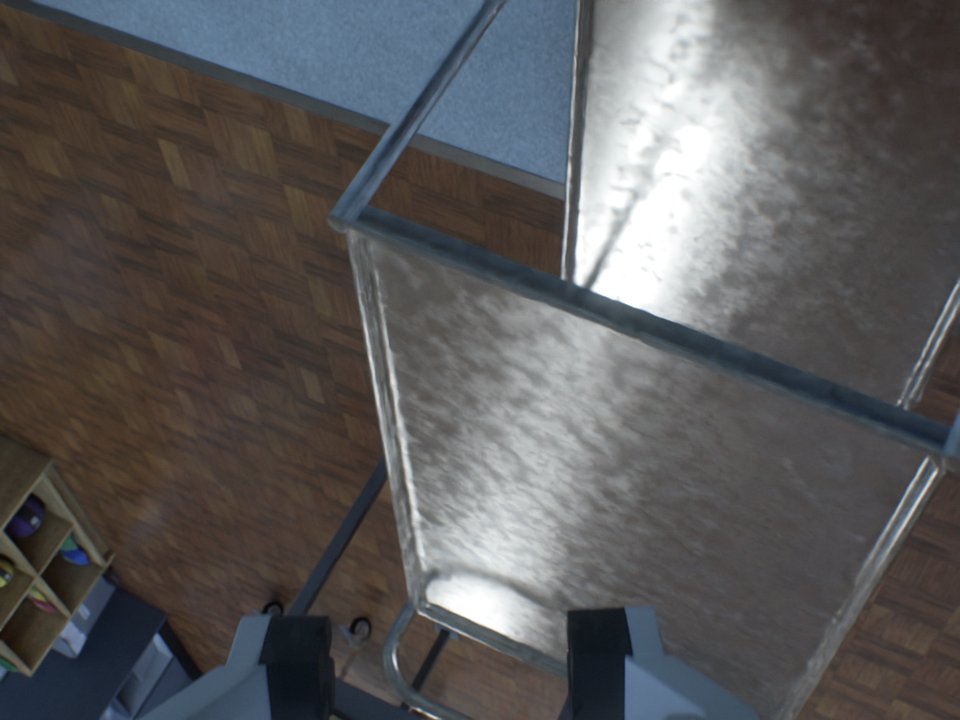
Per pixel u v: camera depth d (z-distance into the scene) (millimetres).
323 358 3238
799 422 1101
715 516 1302
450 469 1504
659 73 1586
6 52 2763
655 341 1079
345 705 2935
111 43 2550
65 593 5700
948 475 2409
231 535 4783
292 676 209
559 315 1139
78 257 3435
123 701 6371
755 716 189
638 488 1329
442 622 1912
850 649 3173
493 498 1514
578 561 1546
